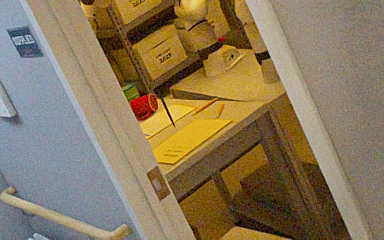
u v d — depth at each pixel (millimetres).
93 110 2419
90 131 2435
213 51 3963
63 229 3295
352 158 1449
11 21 2555
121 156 2459
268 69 3456
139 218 2487
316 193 3669
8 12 2536
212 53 3969
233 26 6038
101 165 2543
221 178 4270
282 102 3299
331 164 1491
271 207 3987
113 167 2448
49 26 2358
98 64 2425
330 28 1321
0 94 2975
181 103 3535
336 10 1287
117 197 2570
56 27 2367
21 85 2798
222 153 2979
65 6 2379
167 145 3094
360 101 1352
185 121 3283
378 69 1276
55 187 3085
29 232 3729
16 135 3165
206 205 4745
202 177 2943
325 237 3408
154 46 5700
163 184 2520
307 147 4817
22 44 2568
